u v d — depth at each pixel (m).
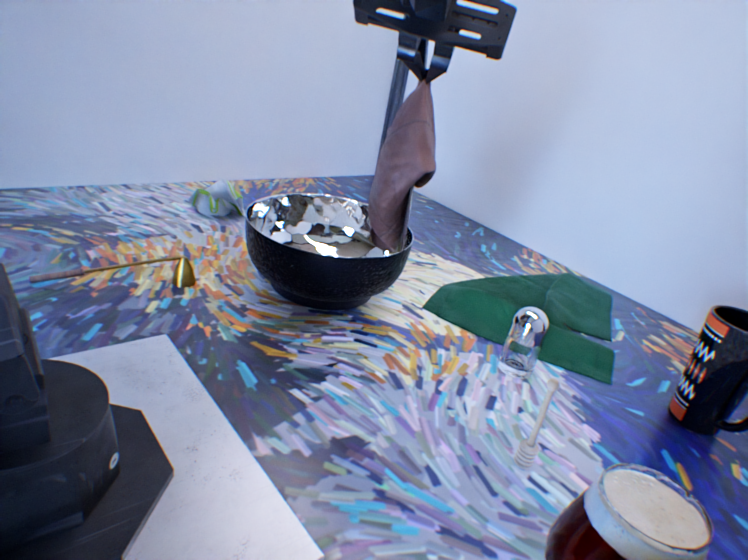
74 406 0.406
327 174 1.422
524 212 1.193
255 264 0.771
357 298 0.763
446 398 0.654
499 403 0.663
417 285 0.924
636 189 0.998
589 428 0.650
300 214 0.926
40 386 0.351
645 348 0.863
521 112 1.160
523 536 0.489
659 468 0.607
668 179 0.953
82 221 0.918
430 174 0.627
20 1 0.878
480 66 1.223
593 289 1.009
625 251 1.032
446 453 0.568
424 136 0.602
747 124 0.850
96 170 1.066
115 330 0.659
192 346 0.657
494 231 1.260
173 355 0.615
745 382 0.629
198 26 1.061
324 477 0.510
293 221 0.923
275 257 0.725
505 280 1.005
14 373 0.331
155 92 1.068
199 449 0.497
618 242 1.040
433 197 1.400
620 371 0.784
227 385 0.604
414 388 0.660
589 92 1.038
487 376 0.712
